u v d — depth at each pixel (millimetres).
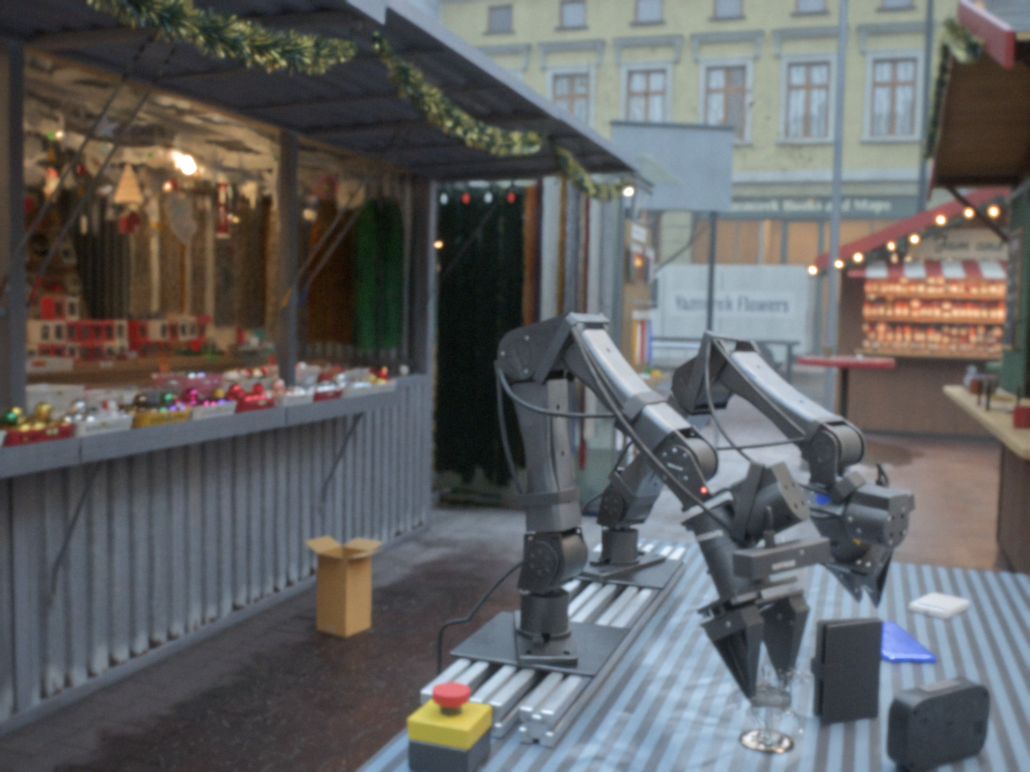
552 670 1203
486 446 6535
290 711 3288
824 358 7460
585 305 6257
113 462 3458
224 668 3668
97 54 3144
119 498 3488
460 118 3149
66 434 2907
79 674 3336
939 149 5560
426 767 1019
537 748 1083
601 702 1217
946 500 7465
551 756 1064
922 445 10788
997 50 3039
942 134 5405
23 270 3039
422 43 3033
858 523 1287
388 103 3917
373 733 3131
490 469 6549
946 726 1052
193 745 3010
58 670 3245
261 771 2855
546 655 1217
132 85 3654
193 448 3873
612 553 1667
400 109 4023
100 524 3404
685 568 1866
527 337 1254
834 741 1114
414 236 6001
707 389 1423
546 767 1038
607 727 1143
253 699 3381
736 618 1071
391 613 4395
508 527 6214
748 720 1170
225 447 4075
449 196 6524
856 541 1351
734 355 1451
